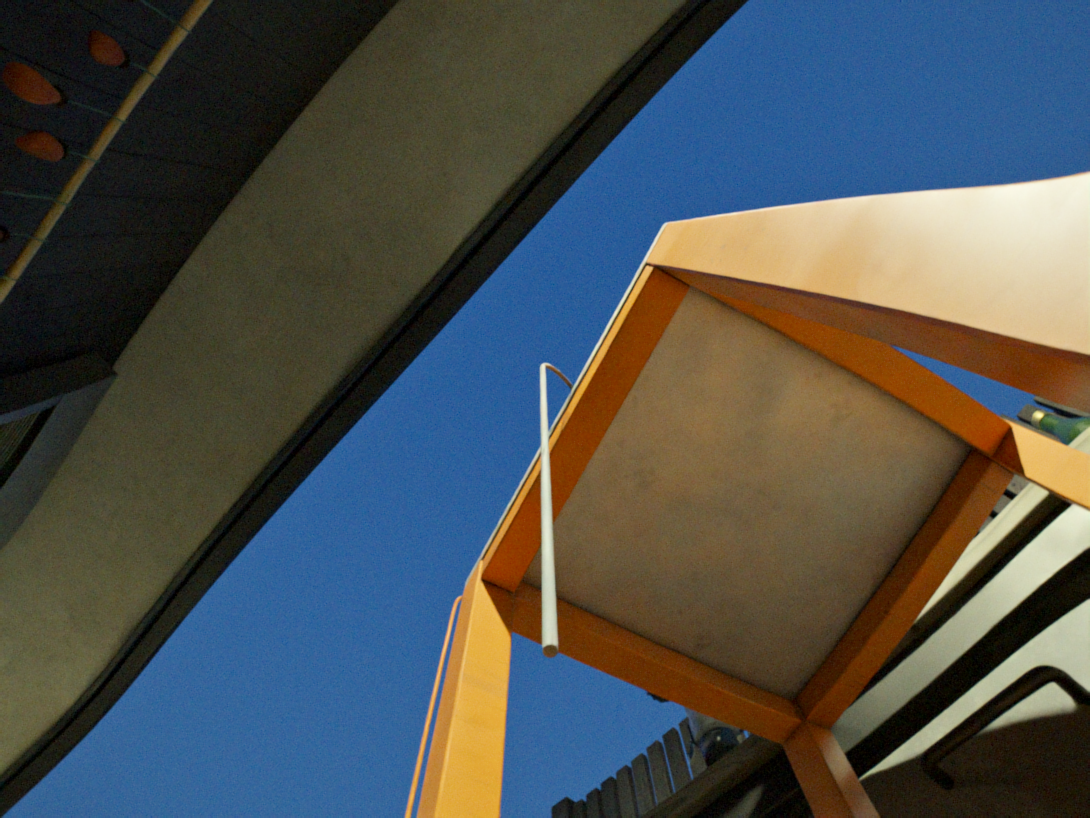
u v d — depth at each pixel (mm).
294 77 1917
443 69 2135
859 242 193
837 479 585
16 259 1256
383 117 2172
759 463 580
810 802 540
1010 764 521
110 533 2558
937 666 640
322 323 2347
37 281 1519
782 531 597
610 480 583
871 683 698
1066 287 105
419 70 2135
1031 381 132
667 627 622
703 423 570
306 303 2328
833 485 586
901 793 567
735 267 298
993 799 514
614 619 619
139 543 2569
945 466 583
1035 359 112
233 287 2311
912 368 522
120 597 2637
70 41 1105
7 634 2685
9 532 2196
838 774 540
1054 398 134
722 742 1191
